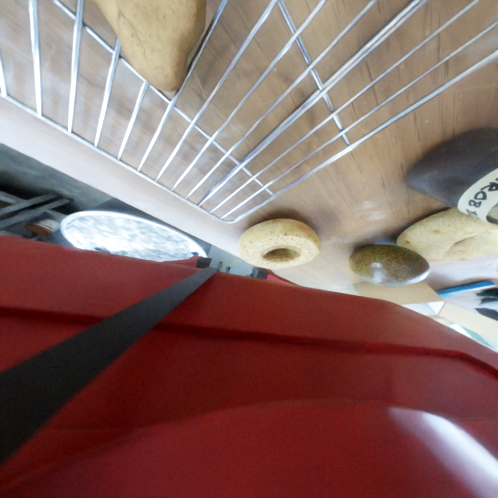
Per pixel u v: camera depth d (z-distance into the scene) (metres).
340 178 0.136
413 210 0.164
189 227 0.201
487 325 0.242
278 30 0.073
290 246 0.171
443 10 0.068
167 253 0.571
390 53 0.078
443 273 0.294
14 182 1.026
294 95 0.092
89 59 0.083
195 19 0.053
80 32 0.062
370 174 0.132
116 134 0.112
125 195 0.160
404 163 0.123
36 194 1.106
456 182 0.097
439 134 0.106
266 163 0.127
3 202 0.908
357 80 0.086
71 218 0.397
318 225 0.189
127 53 0.060
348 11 0.069
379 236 0.204
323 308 0.053
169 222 0.194
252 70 0.084
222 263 1.959
